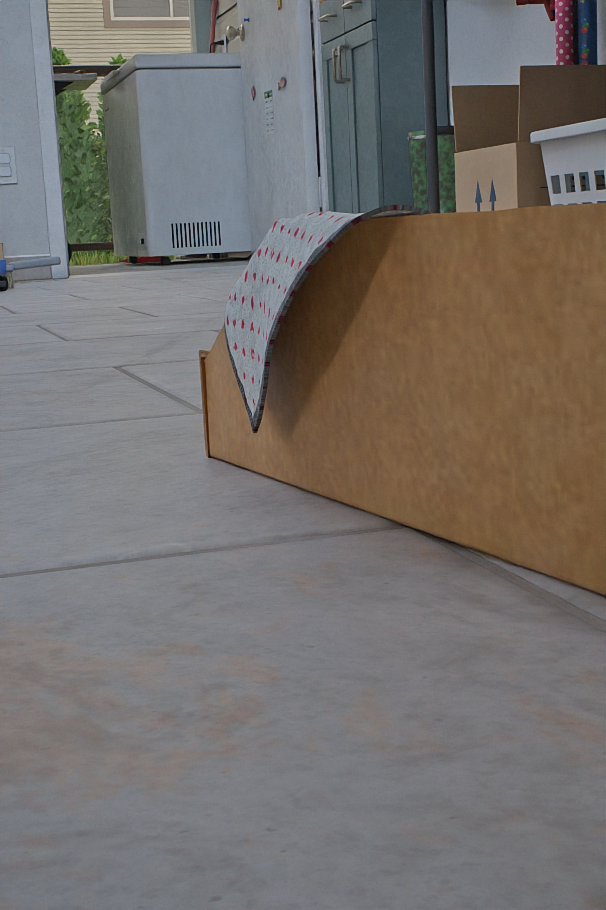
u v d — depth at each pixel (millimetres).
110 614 371
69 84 5856
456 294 403
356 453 483
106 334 1501
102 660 330
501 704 286
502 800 238
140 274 4106
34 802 248
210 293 2459
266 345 495
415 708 286
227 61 5256
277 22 4626
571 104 2384
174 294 2502
